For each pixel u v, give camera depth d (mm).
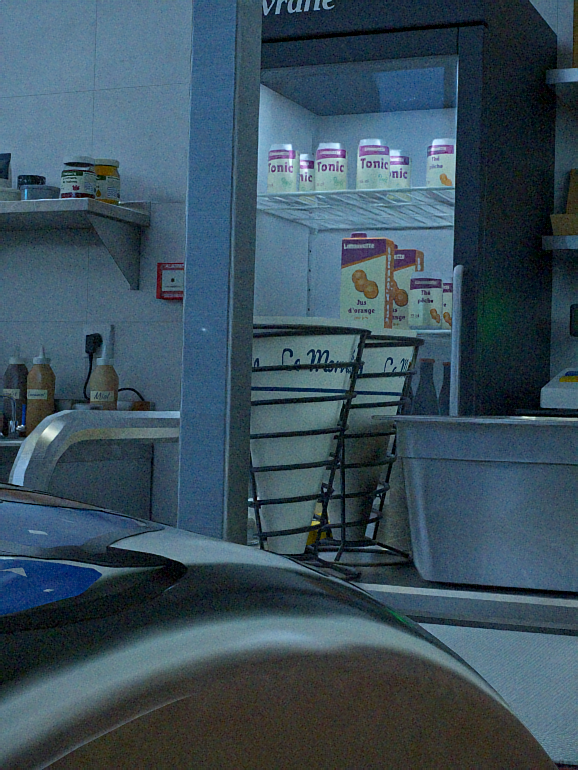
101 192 3300
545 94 2869
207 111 709
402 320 2816
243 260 713
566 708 433
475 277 2396
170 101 3377
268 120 2881
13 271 3552
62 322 3488
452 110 3023
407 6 2454
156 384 3374
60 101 3506
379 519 907
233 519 709
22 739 61
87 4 3481
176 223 3362
